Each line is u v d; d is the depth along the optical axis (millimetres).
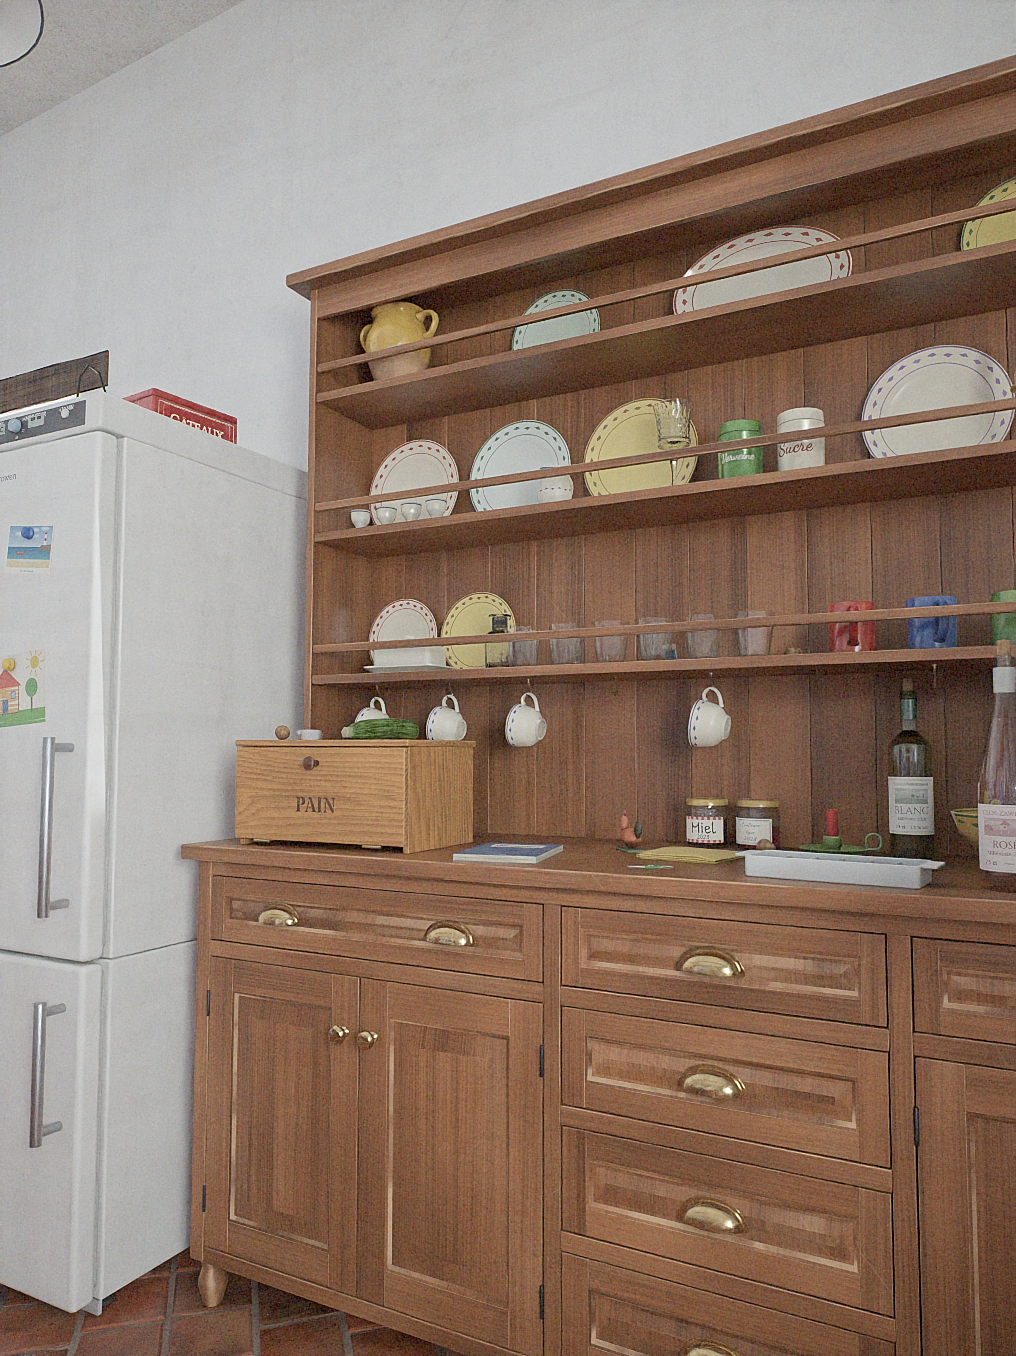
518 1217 1537
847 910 1304
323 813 1806
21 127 3191
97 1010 1821
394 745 1748
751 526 1932
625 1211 1459
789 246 1912
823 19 1934
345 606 2281
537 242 1945
